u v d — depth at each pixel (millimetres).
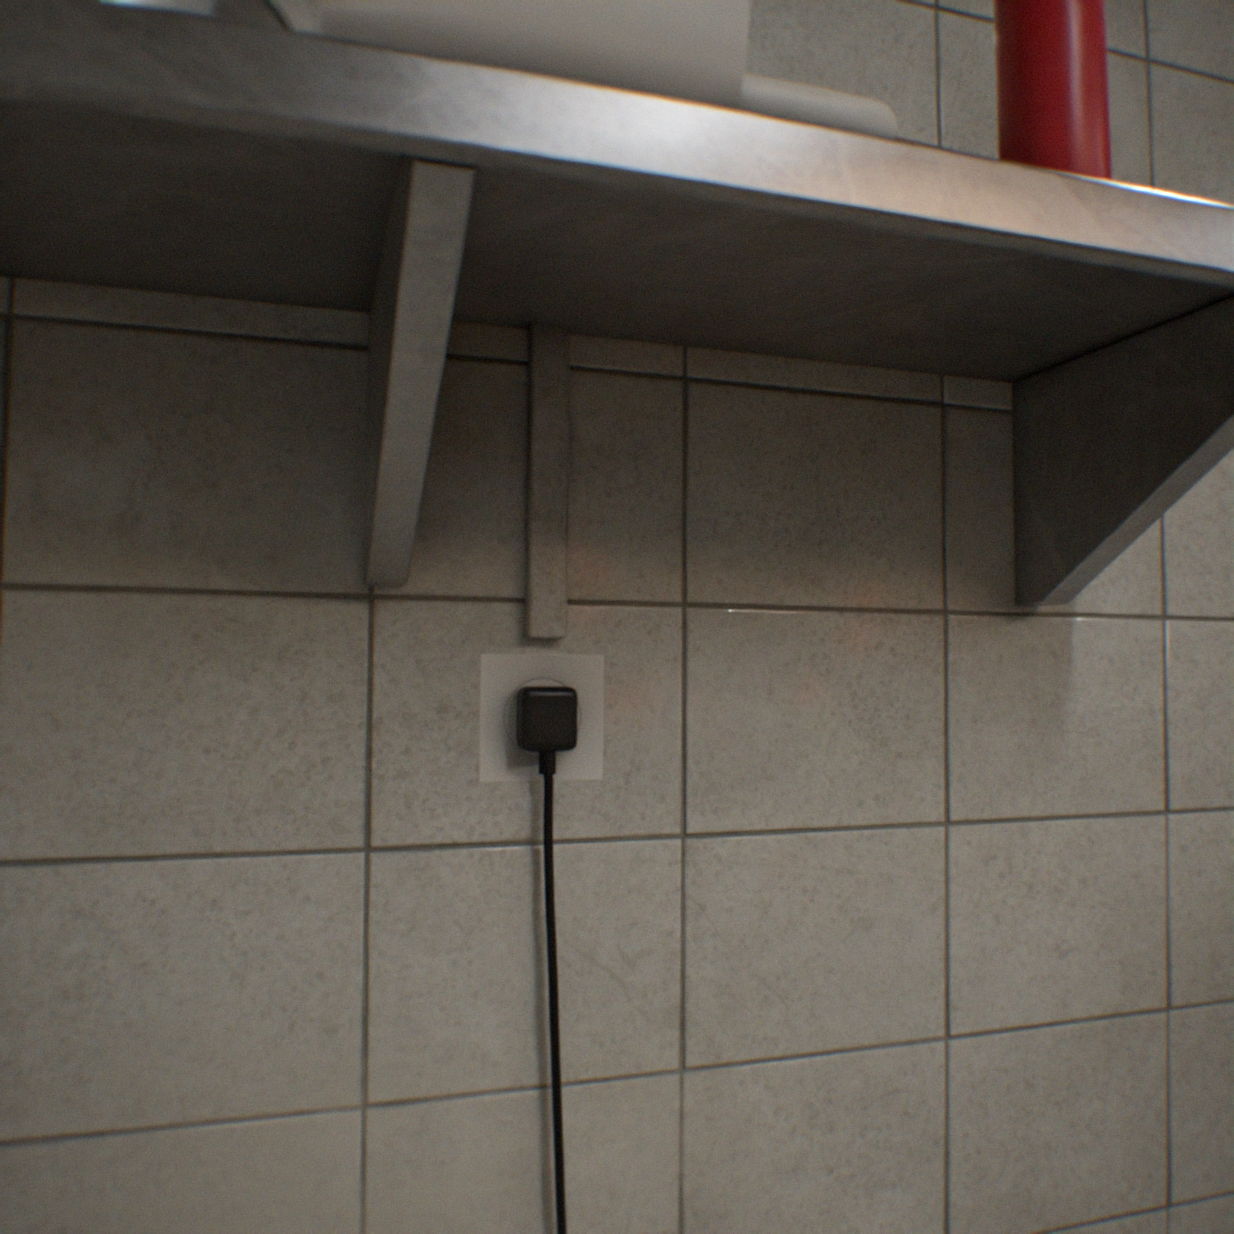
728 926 673
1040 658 757
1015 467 752
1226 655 811
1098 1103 755
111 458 574
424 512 626
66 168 438
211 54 333
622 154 375
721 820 675
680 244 517
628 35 402
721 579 682
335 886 600
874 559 718
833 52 727
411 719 618
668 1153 654
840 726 704
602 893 648
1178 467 609
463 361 637
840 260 535
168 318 587
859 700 709
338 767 604
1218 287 563
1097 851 764
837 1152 689
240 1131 578
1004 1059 732
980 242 433
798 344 675
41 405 565
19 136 410
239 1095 579
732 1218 665
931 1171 710
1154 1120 770
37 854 554
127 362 579
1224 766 805
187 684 581
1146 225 448
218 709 585
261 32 338
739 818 679
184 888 576
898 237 505
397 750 614
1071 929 754
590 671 653
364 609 613
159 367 584
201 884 578
